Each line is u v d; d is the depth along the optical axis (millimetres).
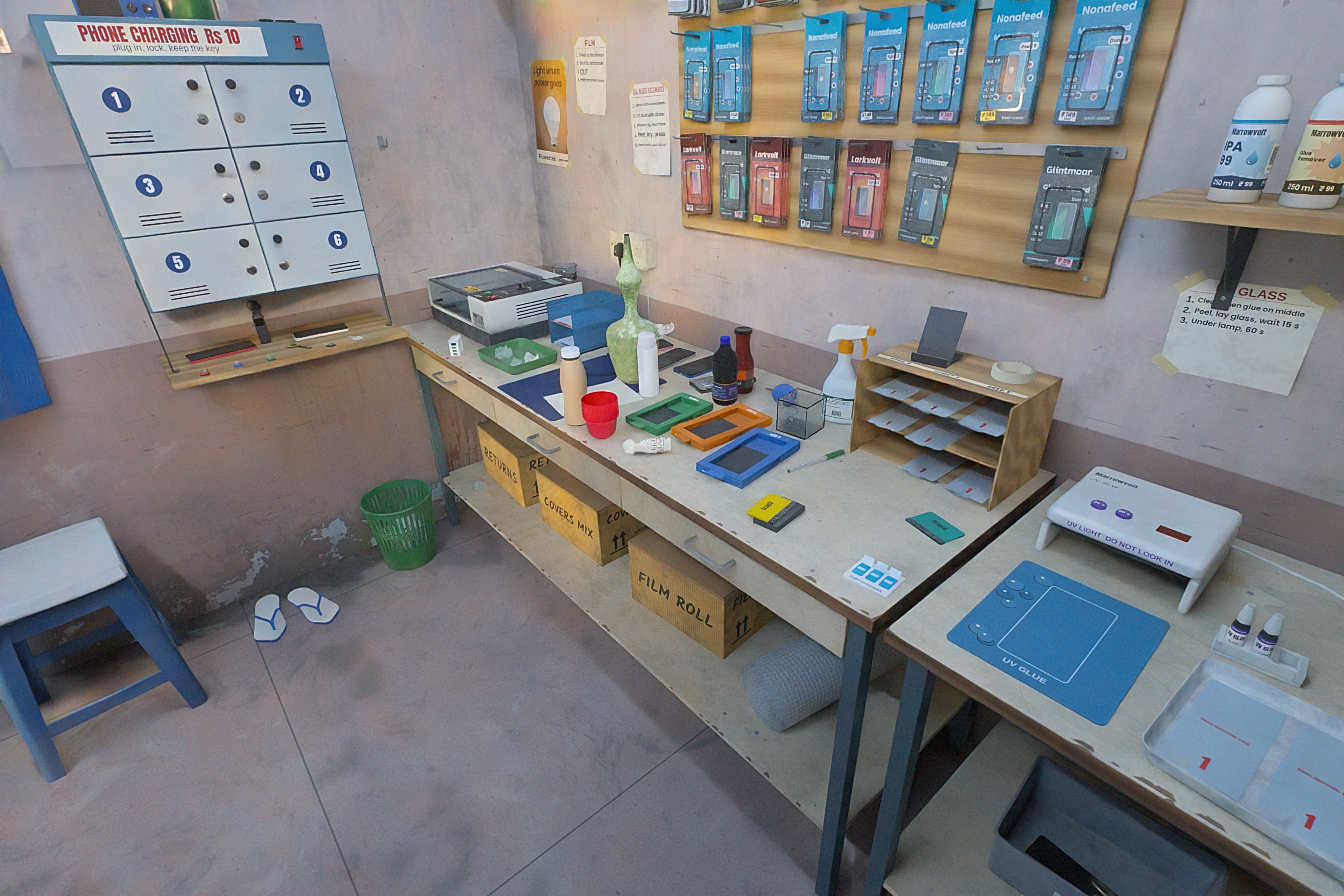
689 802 1544
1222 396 1037
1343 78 751
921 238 1311
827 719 1476
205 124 1568
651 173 1885
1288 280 935
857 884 1374
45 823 1541
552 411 1582
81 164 1622
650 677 1881
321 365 2141
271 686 1889
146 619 1692
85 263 1689
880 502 1197
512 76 2218
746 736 1443
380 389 2293
